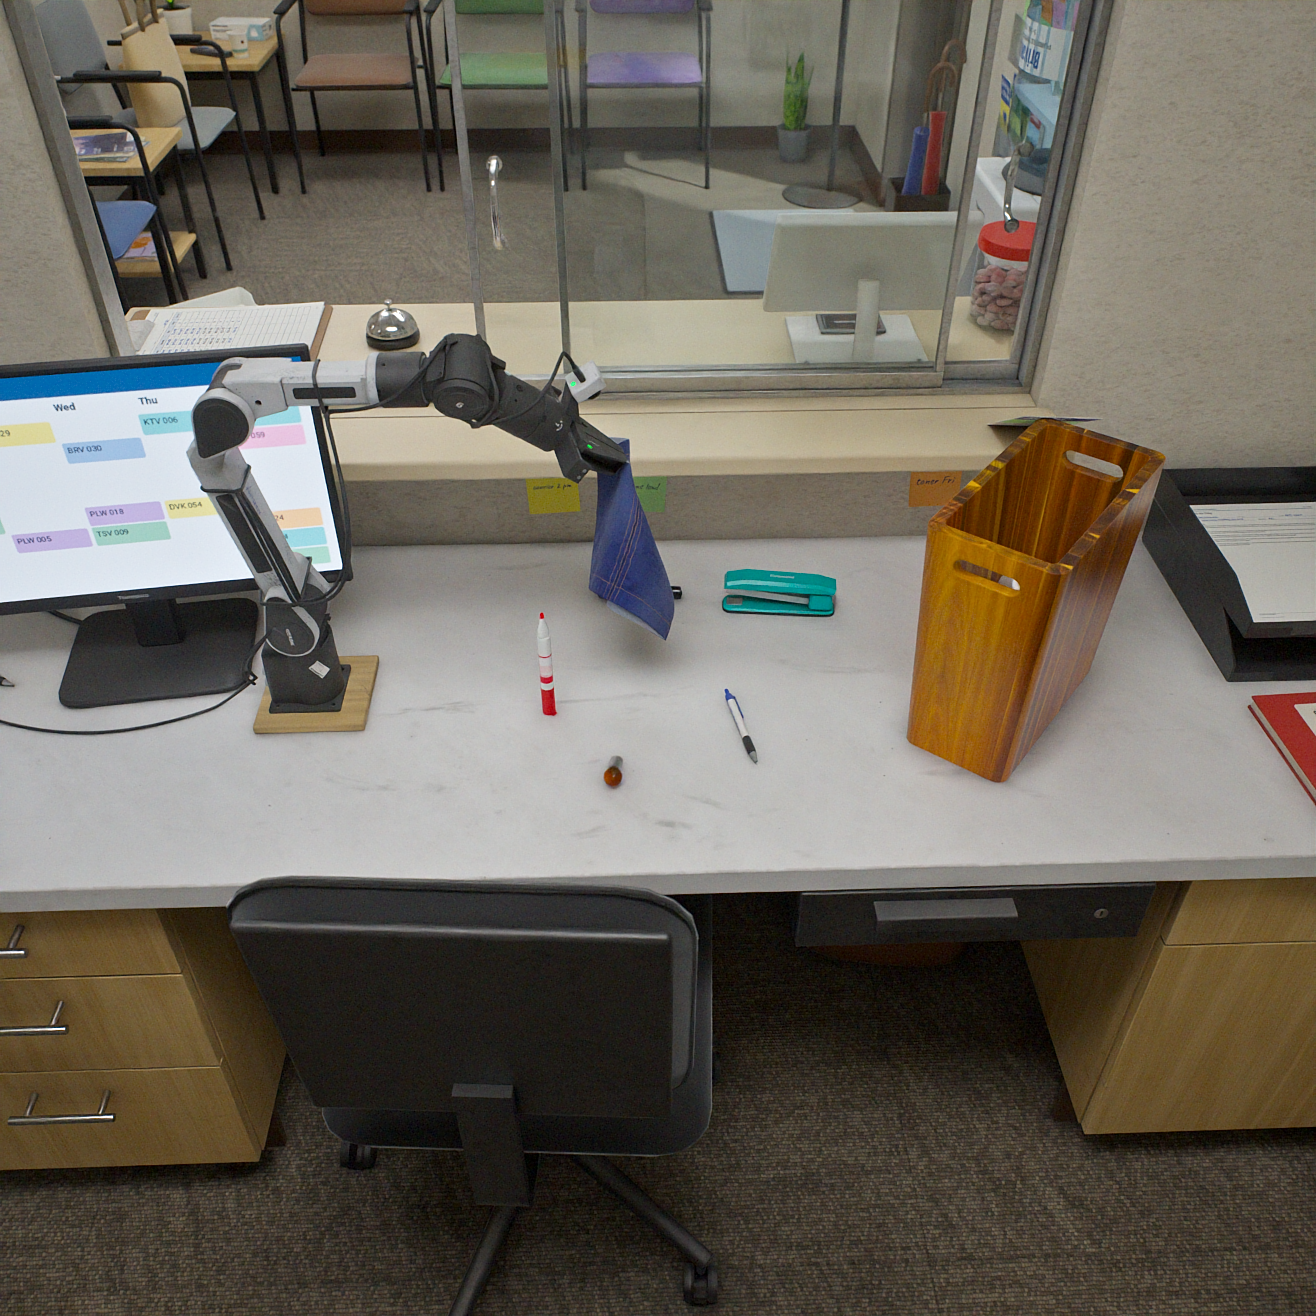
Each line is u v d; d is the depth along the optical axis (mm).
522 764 1483
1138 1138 1900
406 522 1832
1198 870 1380
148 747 1505
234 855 1370
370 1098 1263
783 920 2226
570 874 1350
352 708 1542
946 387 1775
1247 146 1524
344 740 1515
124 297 3563
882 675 1613
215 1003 1585
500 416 1303
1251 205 1571
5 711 1556
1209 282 1636
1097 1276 1738
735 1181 1846
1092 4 1478
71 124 3717
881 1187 1839
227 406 1263
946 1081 1975
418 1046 1176
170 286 4148
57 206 1535
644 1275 1739
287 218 4980
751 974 2135
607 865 1360
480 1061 1195
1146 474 1391
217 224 4448
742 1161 1870
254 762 1485
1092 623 1483
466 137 1525
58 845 1381
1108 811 1424
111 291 1660
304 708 1536
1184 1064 1683
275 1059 1844
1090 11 1478
